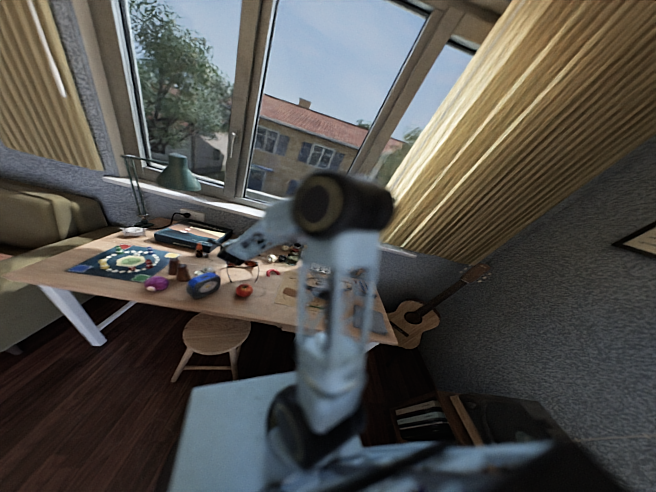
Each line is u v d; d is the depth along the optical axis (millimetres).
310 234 253
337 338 260
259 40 733
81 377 921
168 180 686
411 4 678
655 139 832
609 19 591
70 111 805
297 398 343
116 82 817
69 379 903
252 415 412
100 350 1035
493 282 1246
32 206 894
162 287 700
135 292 678
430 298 1639
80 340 1050
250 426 396
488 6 652
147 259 831
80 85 790
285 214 316
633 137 788
